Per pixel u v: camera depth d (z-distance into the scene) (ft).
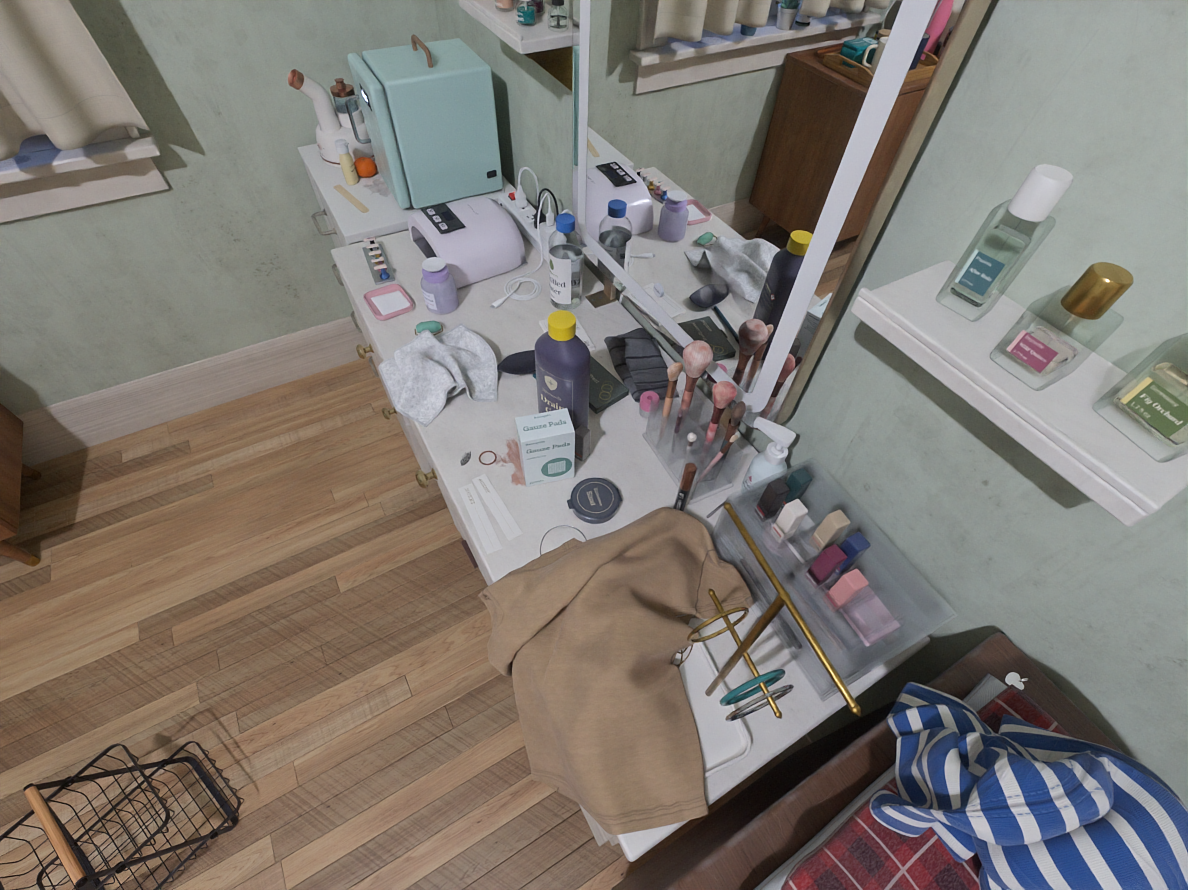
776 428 2.396
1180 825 1.089
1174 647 1.598
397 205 4.213
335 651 4.586
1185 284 1.286
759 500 2.154
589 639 2.143
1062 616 1.859
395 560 5.095
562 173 3.782
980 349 1.474
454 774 4.083
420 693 4.413
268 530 5.239
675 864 2.341
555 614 2.193
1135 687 1.738
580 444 2.707
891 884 1.360
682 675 2.179
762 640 2.293
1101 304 1.227
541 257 3.770
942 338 1.496
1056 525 1.760
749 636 1.611
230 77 4.284
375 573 5.012
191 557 5.045
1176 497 1.457
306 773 4.055
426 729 4.258
